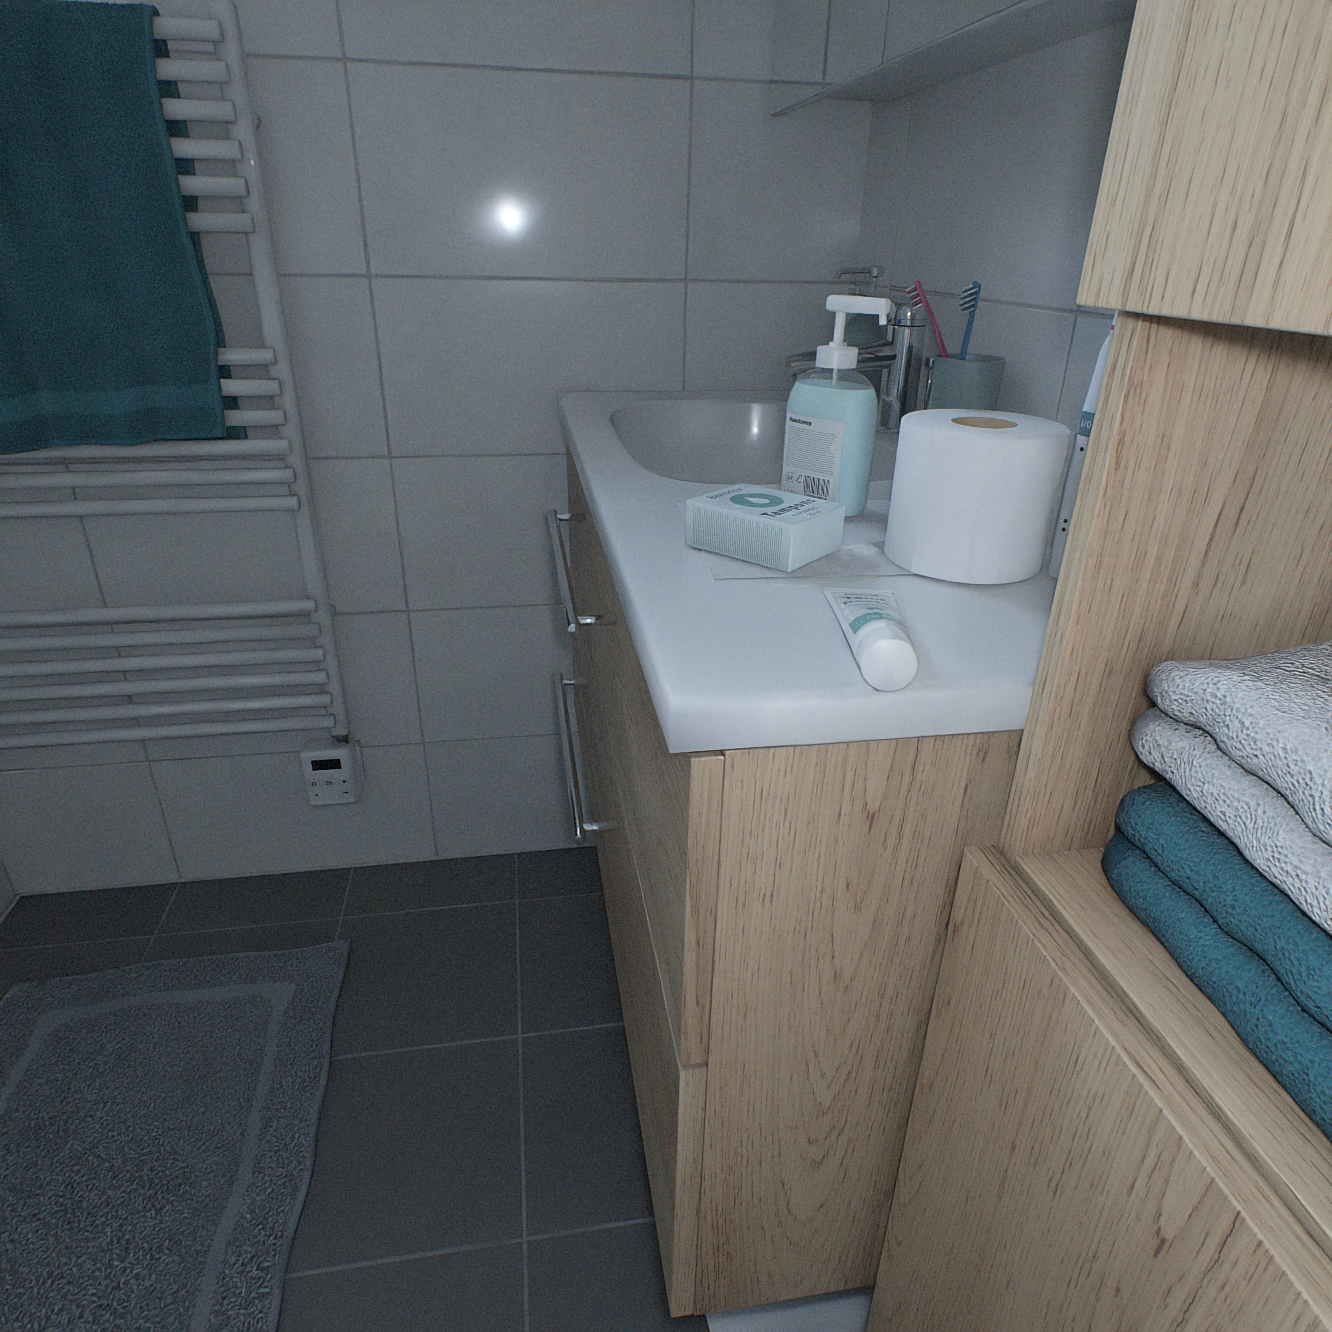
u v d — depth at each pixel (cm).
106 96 101.9
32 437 115.9
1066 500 59.4
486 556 144.3
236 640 134.0
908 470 59.8
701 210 127.5
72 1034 129.0
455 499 139.5
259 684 137.3
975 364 90.4
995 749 48.5
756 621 53.5
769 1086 57.4
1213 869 37.0
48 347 111.1
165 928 149.9
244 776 154.2
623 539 67.6
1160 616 41.3
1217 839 37.9
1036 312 89.5
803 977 53.6
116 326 112.5
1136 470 37.8
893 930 53.2
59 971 140.8
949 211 105.7
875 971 54.4
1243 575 41.1
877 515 74.5
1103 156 78.4
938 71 98.1
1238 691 34.5
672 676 46.6
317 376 128.6
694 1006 53.1
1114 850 43.3
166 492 132.0
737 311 134.4
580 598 122.9
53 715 134.1
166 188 107.4
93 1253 101.7
